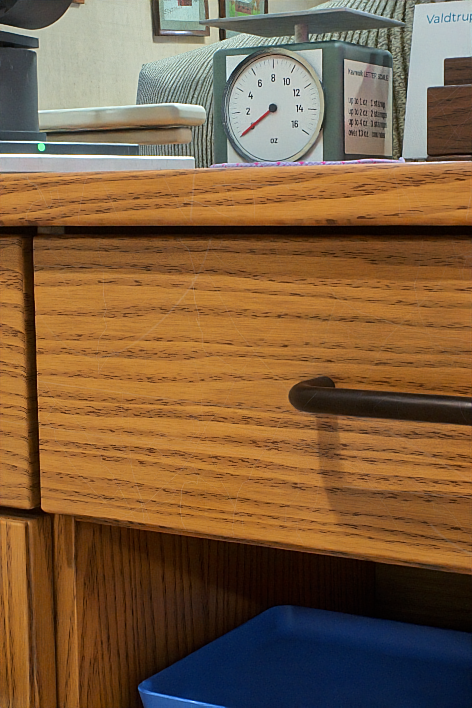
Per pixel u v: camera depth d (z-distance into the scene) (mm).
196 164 1476
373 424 561
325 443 574
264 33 949
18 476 664
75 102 4703
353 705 720
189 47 5323
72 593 680
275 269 577
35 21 814
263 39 1387
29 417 660
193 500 612
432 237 540
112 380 628
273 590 864
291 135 874
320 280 567
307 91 865
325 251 564
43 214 618
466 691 738
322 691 741
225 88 892
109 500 637
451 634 787
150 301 612
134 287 616
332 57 854
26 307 654
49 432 651
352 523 571
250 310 586
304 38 903
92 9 4762
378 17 883
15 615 668
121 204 595
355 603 975
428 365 546
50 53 4570
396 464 558
